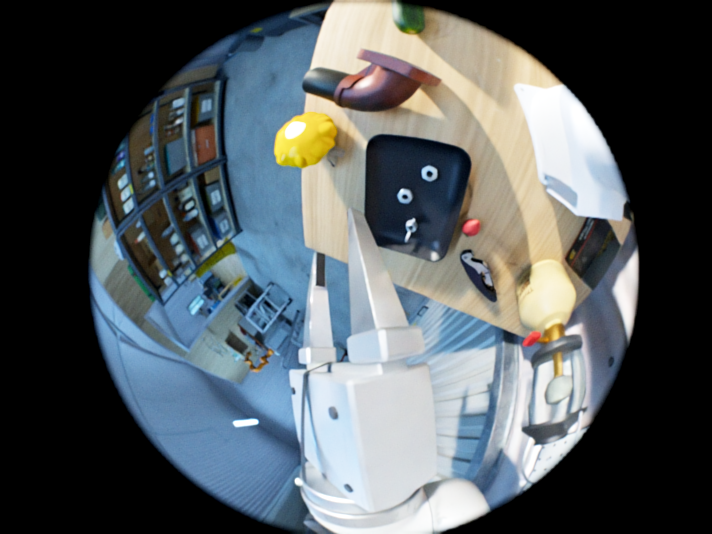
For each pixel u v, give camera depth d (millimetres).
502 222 176
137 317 791
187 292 5163
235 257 2995
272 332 3883
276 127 991
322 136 164
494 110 92
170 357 2285
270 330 3852
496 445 148
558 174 71
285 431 3091
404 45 65
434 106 123
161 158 644
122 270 521
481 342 471
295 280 2400
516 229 170
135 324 732
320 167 233
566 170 55
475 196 175
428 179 179
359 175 222
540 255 167
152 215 879
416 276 299
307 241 354
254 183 1497
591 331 94
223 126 1055
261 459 1584
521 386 232
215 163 1269
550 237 144
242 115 936
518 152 110
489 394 292
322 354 114
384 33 52
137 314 797
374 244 98
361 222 106
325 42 73
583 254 96
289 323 4038
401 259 289
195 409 1634
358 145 191
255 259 2581
